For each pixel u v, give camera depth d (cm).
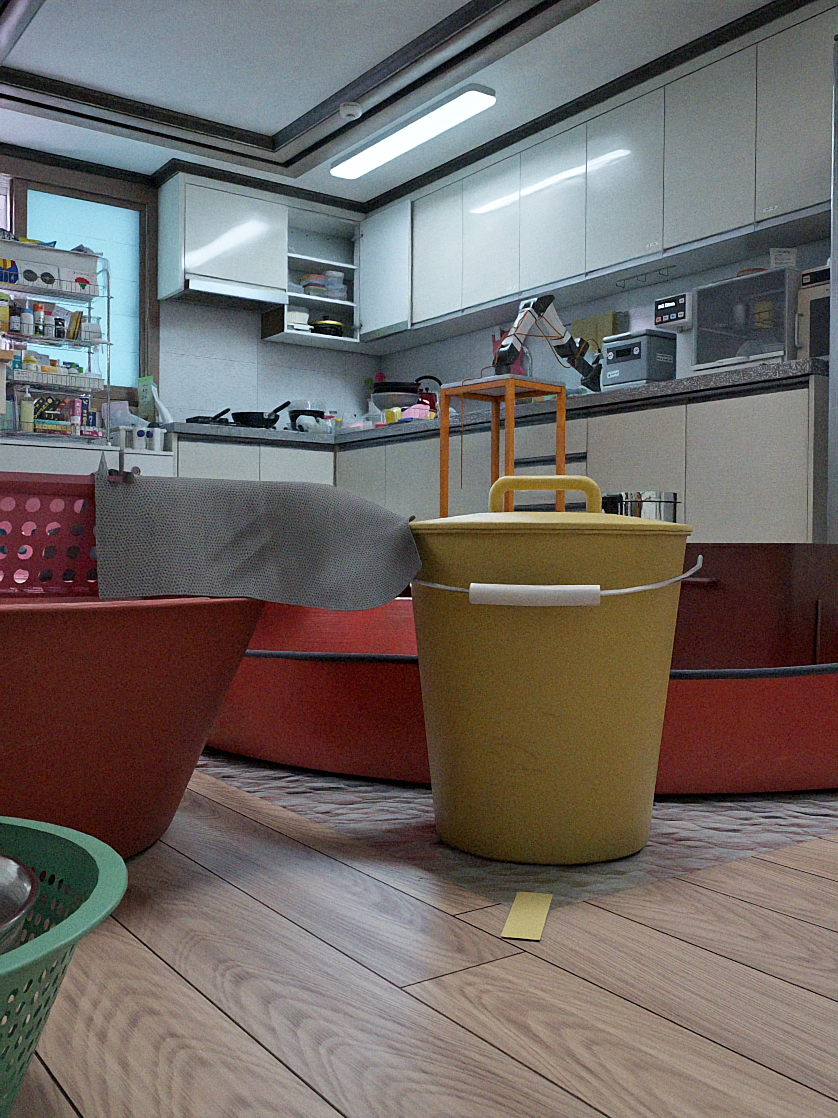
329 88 466.0
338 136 505.3
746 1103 44.7
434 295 557.3
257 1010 53.3
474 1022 52.1
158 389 571.0
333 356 636.6
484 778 78.1
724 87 403.1
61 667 65.0
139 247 567.2
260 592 75.9
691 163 416.2
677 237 422.1
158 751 74.9
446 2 391.7
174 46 427.9
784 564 111.8
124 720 70.3
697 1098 45.1
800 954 61.3
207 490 75.3
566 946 62.2
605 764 77.2
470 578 76.7
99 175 551.5
